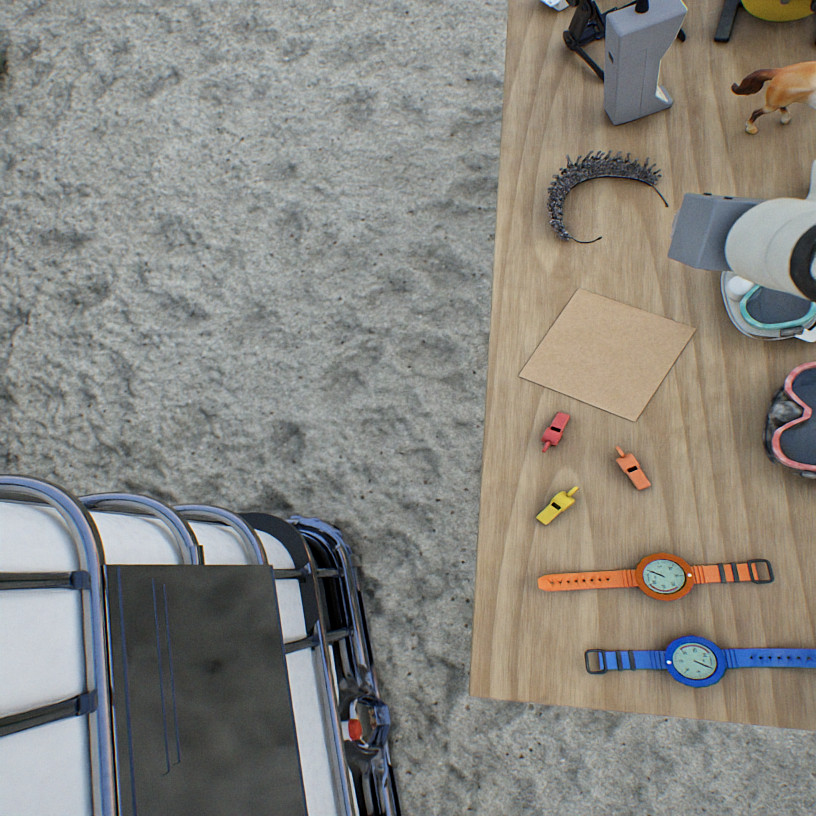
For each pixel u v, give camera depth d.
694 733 1.433
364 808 1.424
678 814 1.398
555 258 0.999
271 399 1.851
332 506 1.731
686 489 0.872
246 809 0.902
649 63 0.921
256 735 0.976
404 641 1.603
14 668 0.668
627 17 0.861
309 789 1.163
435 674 1.569
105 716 0.719
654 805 1.411
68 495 0.805
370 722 1.527
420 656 1.587
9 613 0.681
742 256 0.520
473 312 1.803
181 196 2.109
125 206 2.143
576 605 0.860
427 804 1.497
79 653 0.750
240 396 1.873
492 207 1.879
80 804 0.694
